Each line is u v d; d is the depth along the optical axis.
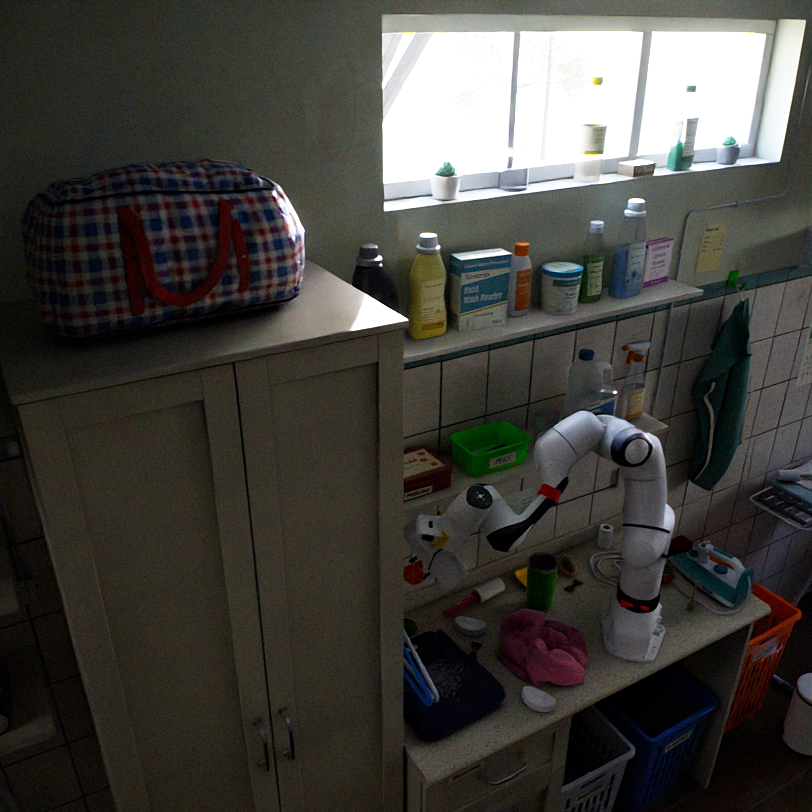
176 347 1.305
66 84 1.408
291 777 1.784
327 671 1.716
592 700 2.111
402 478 1.588
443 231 1.936
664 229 2.322
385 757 1.929
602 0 1.899
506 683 2.152
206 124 1.558
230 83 1.550
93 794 2.095
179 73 1.496
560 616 2.390
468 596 2.418
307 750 1.786
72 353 1.279
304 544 1.539
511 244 2.058
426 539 1.954
